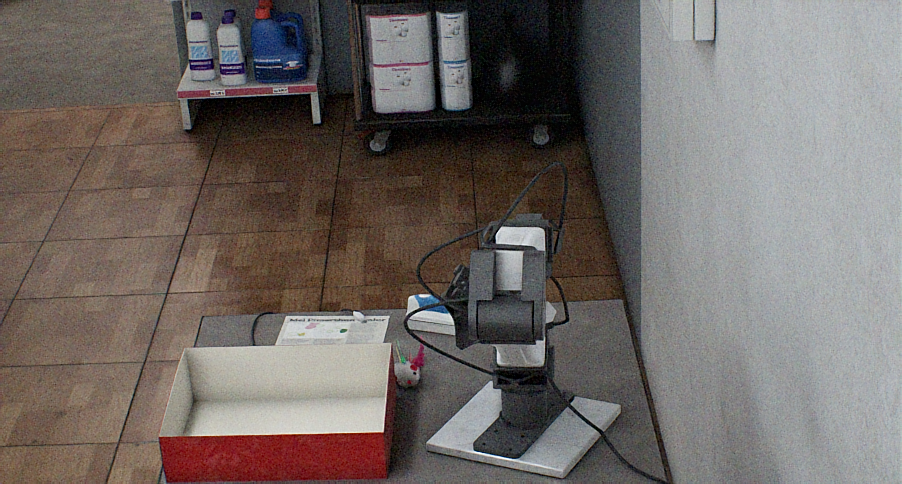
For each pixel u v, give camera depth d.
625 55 4.479
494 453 2.340
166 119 6.467
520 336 2.117
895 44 1.712
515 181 5.716
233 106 6.574
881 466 1.870
